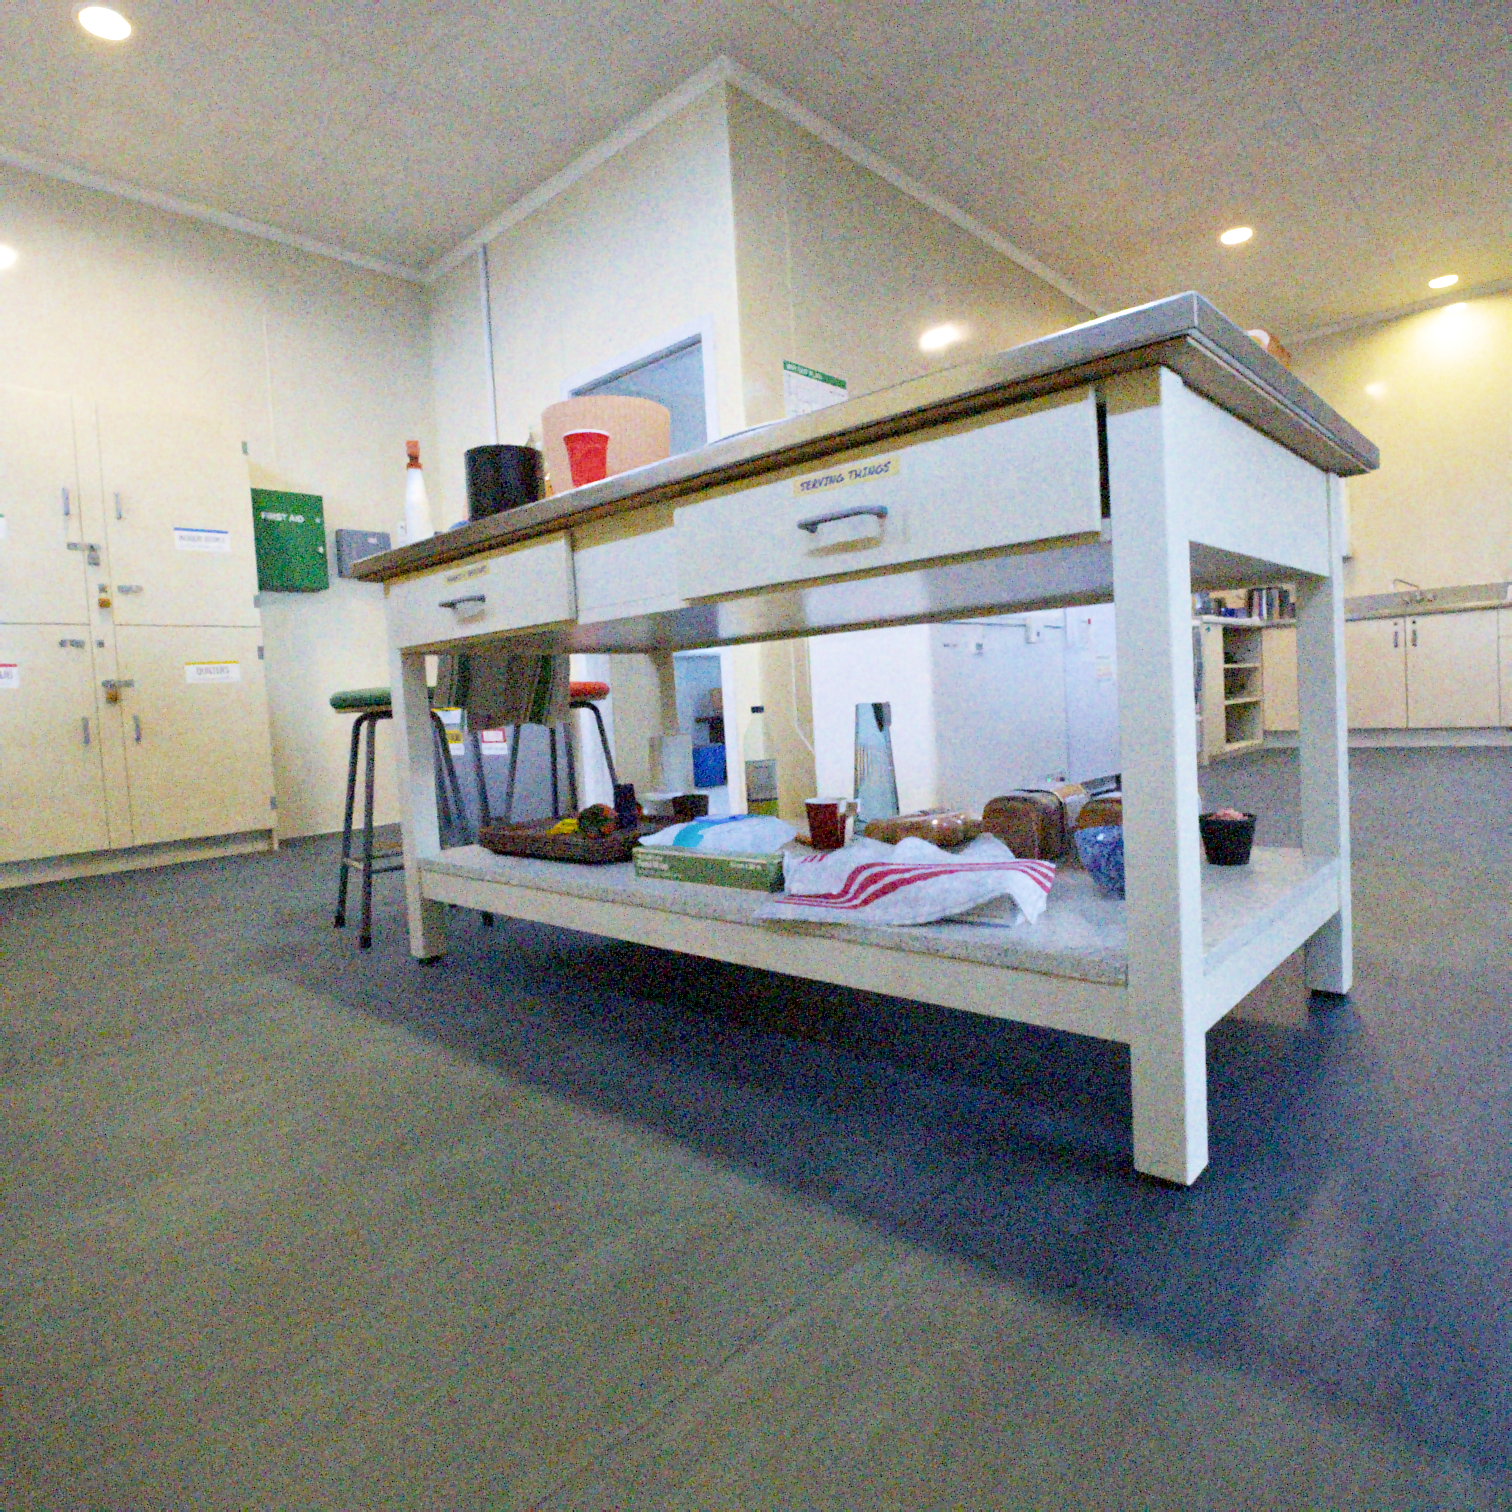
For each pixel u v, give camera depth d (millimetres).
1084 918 1207
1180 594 958
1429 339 6285
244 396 4482
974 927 1195
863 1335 792
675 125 3785
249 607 4082
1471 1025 1381
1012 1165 1063
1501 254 5589
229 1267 941
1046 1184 1017
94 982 2074
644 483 1386
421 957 2085
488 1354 793
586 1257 929
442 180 4244
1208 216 4973
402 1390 754
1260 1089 1216
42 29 3144
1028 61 3649
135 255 4144
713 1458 669
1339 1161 1024
